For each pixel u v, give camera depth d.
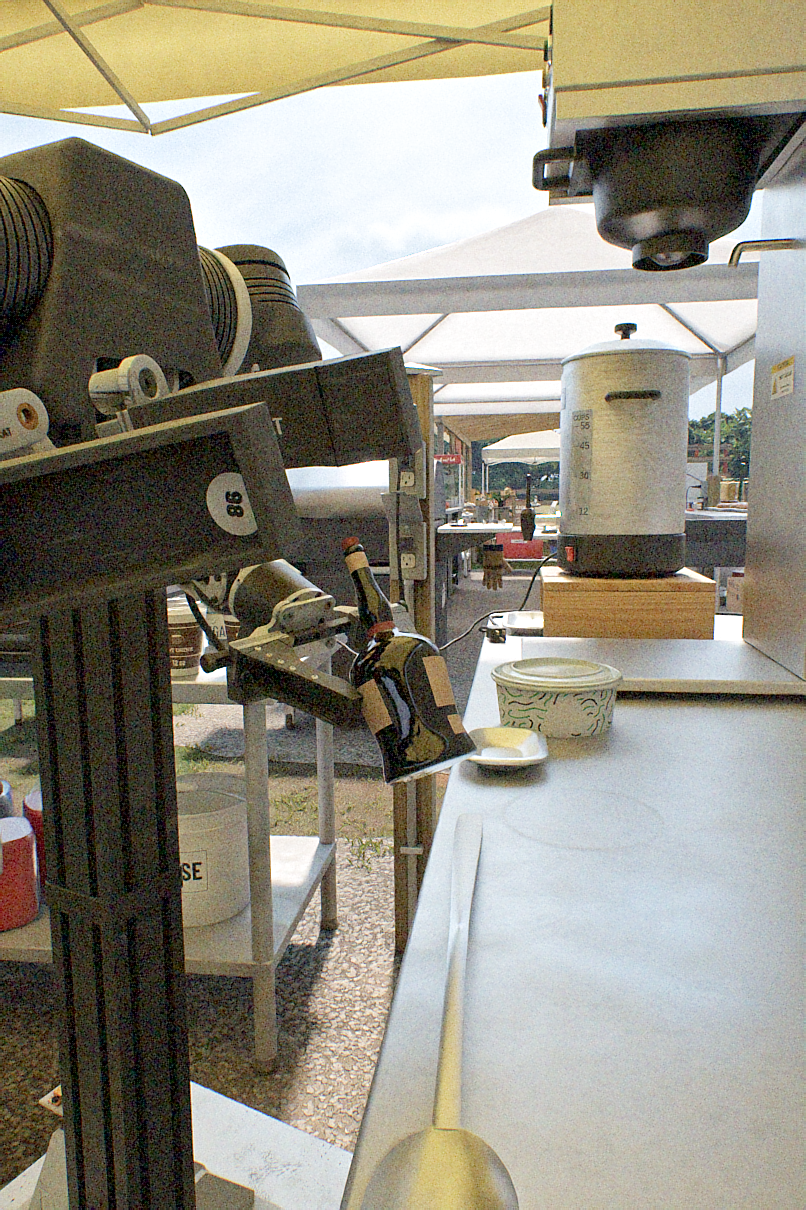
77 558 0.150
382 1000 1.714
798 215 1.070
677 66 0.959
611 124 0.999
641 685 1.061
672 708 1.026
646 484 1.474
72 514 0.147
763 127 1.029
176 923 0.568
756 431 1.247
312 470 3.575
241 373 0.594
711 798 0.726
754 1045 0.404
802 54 0.940
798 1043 0.405
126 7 1.895
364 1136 0.350
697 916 0.525
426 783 1.838
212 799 1.783
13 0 1.962
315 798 2.861
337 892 2.178
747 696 1.082
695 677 1.062
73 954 0.541
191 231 0.510
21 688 1.431
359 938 1.952
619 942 0.496
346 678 3.598
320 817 1.959
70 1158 0.570
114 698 0.520
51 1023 1.656
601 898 0.550
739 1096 0.370
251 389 0.220
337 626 0.599
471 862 0.563
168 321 0.498
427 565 1.770
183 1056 0.582
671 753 0.851
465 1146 0.330
